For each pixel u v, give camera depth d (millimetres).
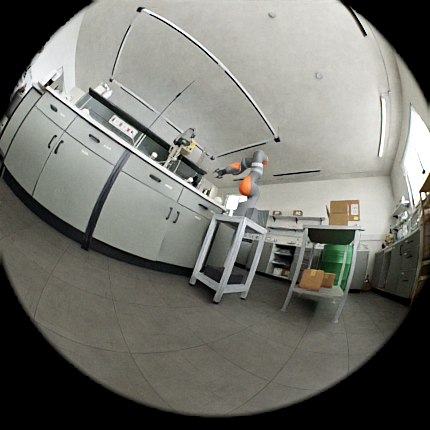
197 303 758
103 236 776
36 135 326
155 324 376
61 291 182
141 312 418
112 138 843
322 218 2946
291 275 2378
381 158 1665
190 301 757
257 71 1679
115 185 877
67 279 273
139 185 1004
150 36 1208
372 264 1485
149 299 574
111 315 283
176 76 2126
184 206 1299
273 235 3903
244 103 2395
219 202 1630
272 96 2030
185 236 1283
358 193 2508
